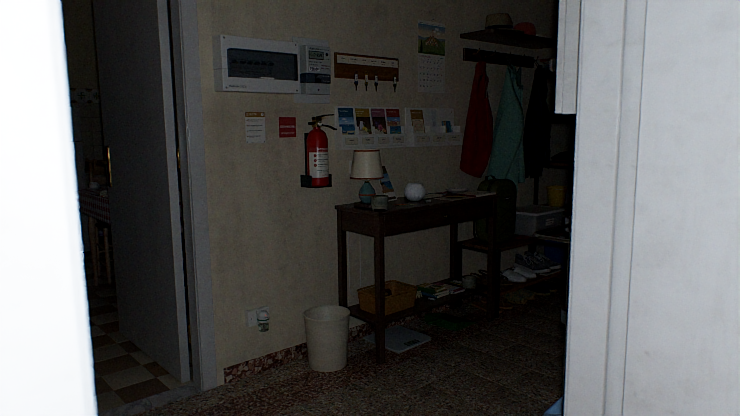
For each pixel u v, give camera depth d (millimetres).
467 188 3743
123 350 3084
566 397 1152
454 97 3560
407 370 2793
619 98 1004
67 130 416
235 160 2583
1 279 350
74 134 5224
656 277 945
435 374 2744
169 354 2740
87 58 5802
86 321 440
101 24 2989
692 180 887
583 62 1043
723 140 848
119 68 2849
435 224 3034
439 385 2627
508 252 4144
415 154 3376
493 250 3418
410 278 3460
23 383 364
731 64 830
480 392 2554
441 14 3402
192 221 2474
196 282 2517
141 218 2837
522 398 2494
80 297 392
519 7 3923
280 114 2718
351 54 2951
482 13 3660
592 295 1079
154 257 2755
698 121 871
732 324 866
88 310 3775
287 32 2697
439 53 3417
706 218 877
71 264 376
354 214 2897
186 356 2660
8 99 342
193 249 2491
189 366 2867
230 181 2577
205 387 2588
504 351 3015
